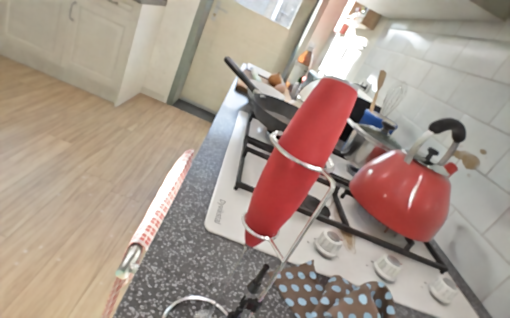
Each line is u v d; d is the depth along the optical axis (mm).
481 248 646
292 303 383
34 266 1213
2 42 2503
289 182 207
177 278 344
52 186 1598
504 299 565
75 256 1324
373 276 504
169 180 810
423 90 1079
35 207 1445
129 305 295
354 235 592
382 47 1579
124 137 2301
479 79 847
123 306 292
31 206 1440
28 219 1376
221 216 464
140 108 2841
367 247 576
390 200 575
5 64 2451
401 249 590
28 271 1187
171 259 363
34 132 1900
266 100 903
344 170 889
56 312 1109
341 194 668
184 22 2875
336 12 2804
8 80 2271
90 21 2358
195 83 3398
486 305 591
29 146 1776
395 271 491
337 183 788
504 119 720
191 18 2859
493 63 822
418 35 1273
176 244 386
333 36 2721
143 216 1698
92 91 2654
